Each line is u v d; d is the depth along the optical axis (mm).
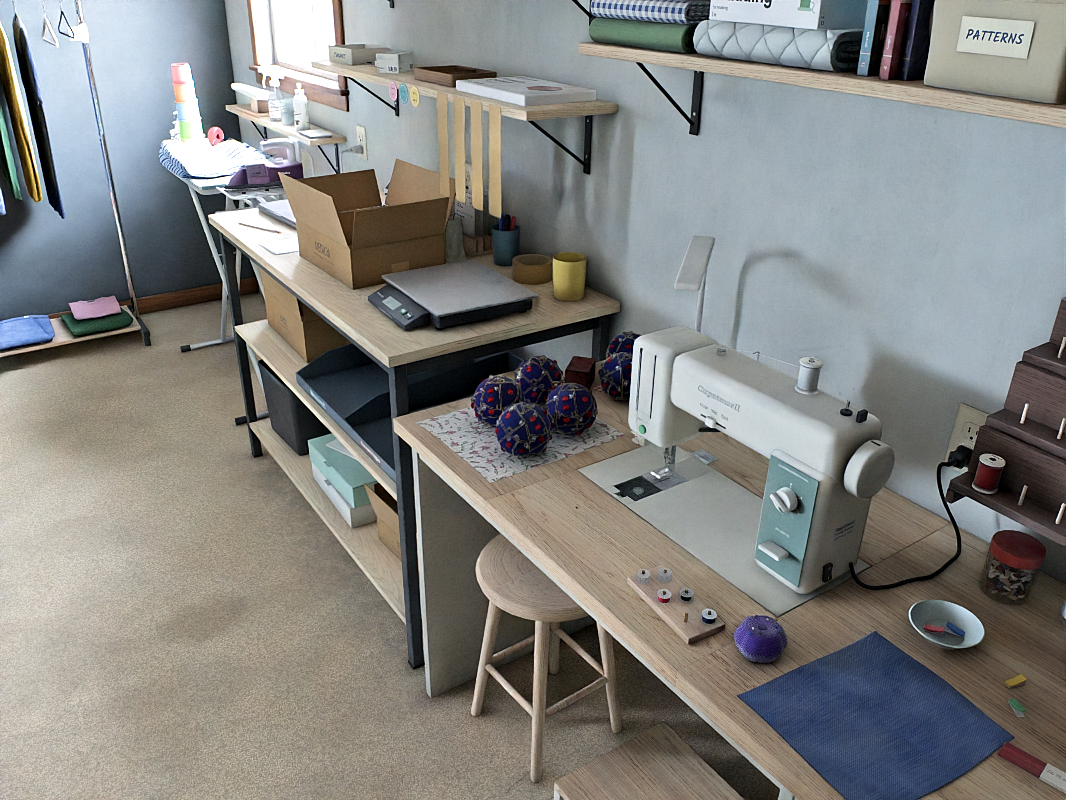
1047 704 1071
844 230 1474
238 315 2824
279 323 2728
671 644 1168
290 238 2467
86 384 3568
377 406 2234
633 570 1311
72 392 3501
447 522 1879
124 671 2124
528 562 1801
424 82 2166
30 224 3856
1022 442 1152
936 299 1361
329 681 2111
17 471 2951
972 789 958
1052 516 1120
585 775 1754
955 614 1204
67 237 3964
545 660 1752
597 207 2026
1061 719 1049
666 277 1885
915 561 1336
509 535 1432
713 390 1311
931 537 1393
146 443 3138
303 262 2273
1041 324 1230
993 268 1270
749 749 1035
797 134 1505
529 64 2109
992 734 1028
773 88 1523
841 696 1083
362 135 3014
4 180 3730
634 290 1987
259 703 2042
